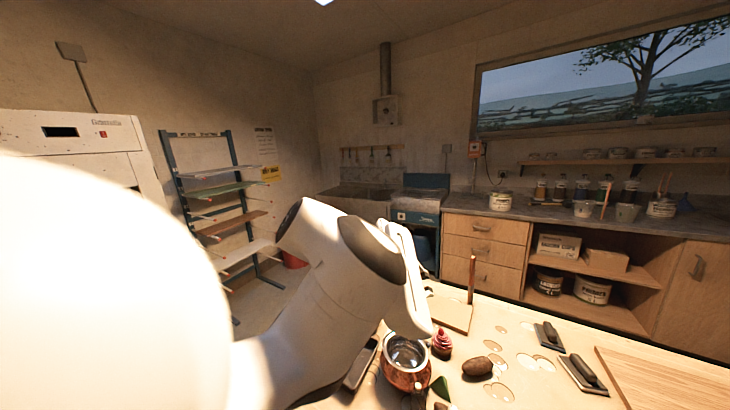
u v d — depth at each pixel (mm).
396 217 2440
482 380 653
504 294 1969
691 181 1678
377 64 2662
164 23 1820
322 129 3367
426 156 2617
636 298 1719
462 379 658
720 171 1609
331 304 203
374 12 1849
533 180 2138
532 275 2049
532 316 854
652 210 1549
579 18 1757
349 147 3155
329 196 2818
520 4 1903
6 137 997
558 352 720
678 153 1601
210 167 2175
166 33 1839
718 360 1429
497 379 653
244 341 184
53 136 1087
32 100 1368
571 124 2011
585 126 1952
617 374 637
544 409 585
